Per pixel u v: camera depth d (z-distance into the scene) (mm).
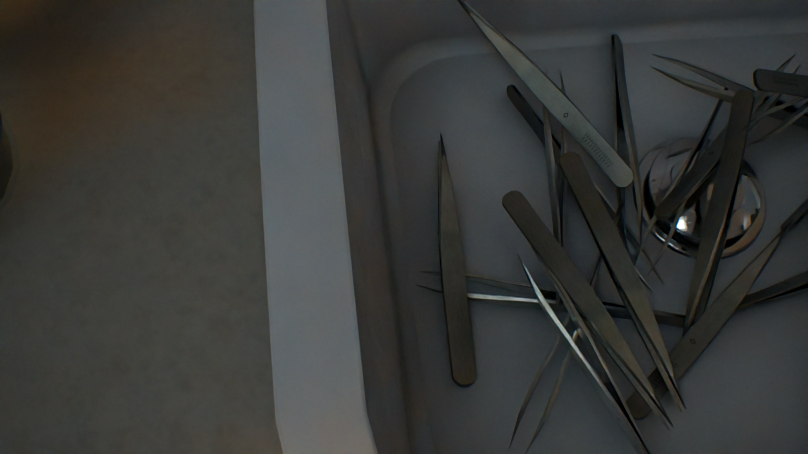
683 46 467
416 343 391
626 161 435
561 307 394
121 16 303
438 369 387
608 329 366
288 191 269
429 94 450
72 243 264
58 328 252
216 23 302
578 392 383
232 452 238
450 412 378
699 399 382
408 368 383
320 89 285
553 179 408
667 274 408
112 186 273
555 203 402
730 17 470
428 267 408
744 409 380
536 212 421
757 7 466
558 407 380
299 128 279
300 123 279
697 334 379
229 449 238
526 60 421
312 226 264
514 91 440
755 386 385
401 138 438
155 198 271
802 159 438
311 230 263
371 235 337
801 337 395
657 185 417
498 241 414
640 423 377
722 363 389
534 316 398
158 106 286
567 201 424
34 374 246
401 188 426
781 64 464
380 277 347
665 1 456
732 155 392
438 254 411
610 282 406
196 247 264
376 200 387
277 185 270
